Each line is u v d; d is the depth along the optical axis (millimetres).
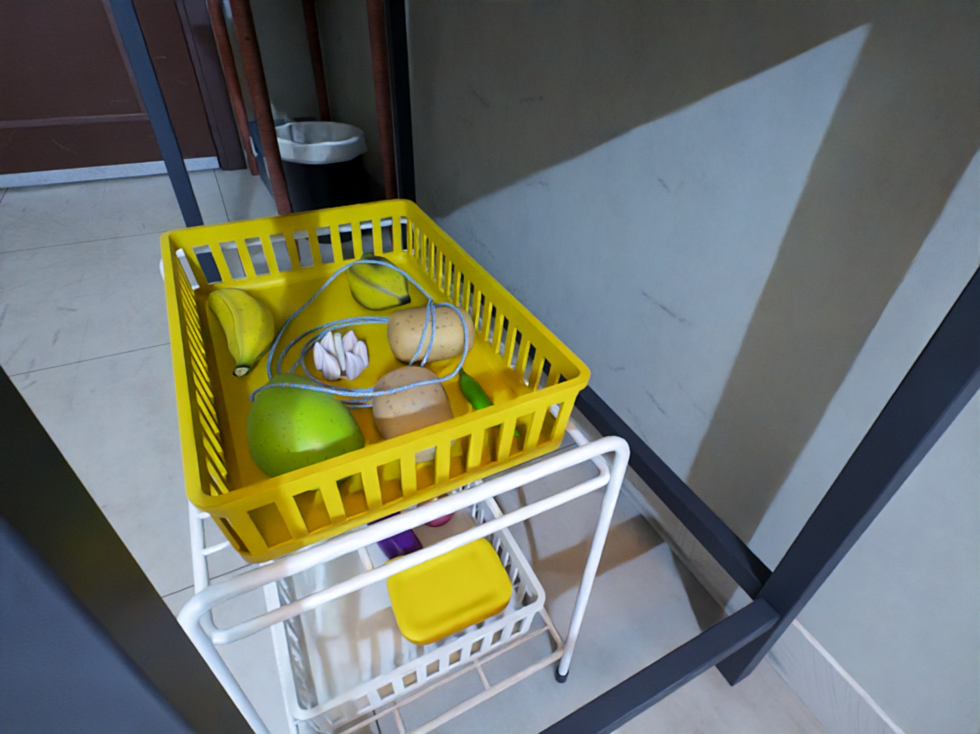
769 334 529
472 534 346
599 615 677
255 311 475
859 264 435
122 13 846
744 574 554
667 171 592
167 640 147
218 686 185
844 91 411
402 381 387
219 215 1598
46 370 998
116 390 964
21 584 94
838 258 449
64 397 943
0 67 1503
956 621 439
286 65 1818
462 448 399
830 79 418
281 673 540
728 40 486
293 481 278
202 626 290
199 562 320
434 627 525
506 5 788
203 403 364
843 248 443
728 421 608
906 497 450
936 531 435
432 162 1212
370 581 319
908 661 487
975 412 389
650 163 612
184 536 736
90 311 1160
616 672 623
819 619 565
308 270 587
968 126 350
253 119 1863
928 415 352
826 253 457
